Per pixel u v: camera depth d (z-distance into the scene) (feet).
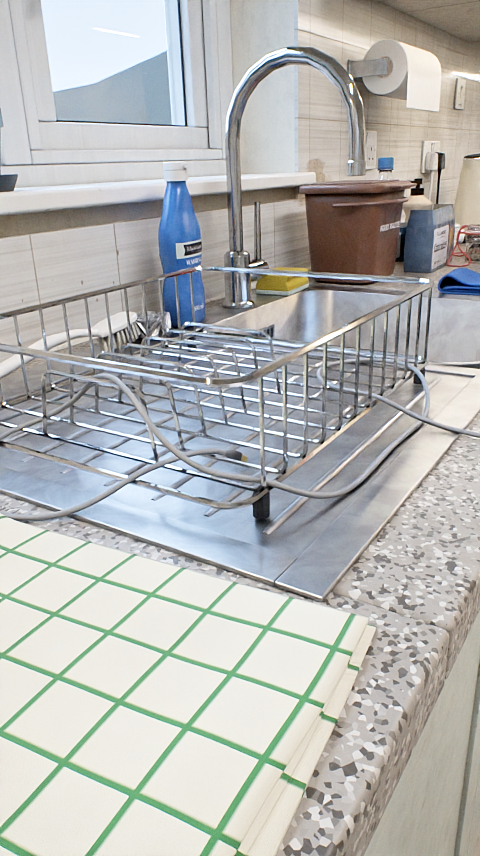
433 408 2.041
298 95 4.176
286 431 1.450
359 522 1.381
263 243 4.139
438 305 3.550
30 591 1.187
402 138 5.760
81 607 1.138
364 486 1.571
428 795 2.080
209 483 1.616
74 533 1.407
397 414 1.983
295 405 2.086
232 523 1.432
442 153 6.425
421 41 5.730
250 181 3.767
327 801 0.797
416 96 4.721
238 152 3.233
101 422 2.012
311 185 3.950
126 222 3.087
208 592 1.165
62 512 1.447
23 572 1.243
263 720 0.884
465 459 1.679
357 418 1.792
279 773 0.810
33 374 2.480
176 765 0.822
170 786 0.794
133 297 3.219
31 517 1.449
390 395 2.168
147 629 1.077
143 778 0.808
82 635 1.069
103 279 3.027
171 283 3.024
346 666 0.984
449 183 7.107
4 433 1.725
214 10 4.081
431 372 2.383
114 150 3.594
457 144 7.099
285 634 1.041
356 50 4.733
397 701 0.939
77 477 1.675
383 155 5.477
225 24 4.195
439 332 3.591
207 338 2.932
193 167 4.181
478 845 3.767
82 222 2.895
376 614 1.120
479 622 2.331
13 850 0.731
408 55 4.503
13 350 1.547
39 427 2.001
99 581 1.207
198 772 0.811
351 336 3.881
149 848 0.723
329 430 1.734
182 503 1.525
